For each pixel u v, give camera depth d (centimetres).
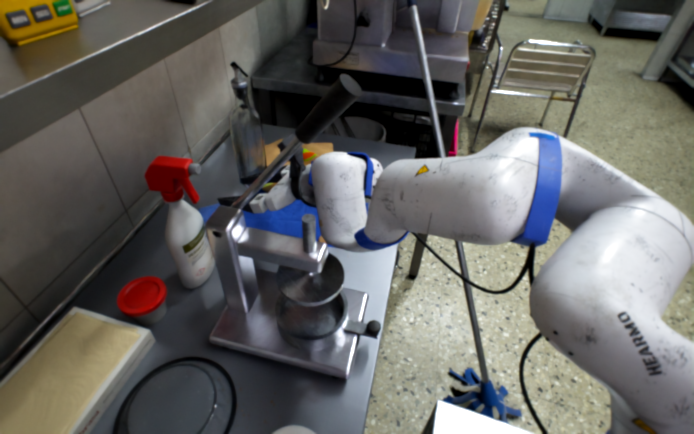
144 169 84.0
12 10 31.5
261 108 131.9
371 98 119.2
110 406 55.4
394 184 40.6
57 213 64.9
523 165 32.9
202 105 101.5
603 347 25.2
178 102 91.4
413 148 111.4
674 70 329.6
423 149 162.8
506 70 218.7
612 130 278.5
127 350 58.3
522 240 33.3
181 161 57.2
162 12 41.9
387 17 108.8
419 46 107.6
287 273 56.0
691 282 171.8
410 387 132.7
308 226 48.6
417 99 115.7
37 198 60.9
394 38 120.4
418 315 154.9
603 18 447.2
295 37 157.1
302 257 51.6
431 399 129.8
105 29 36.9
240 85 78.0
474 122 282.3
